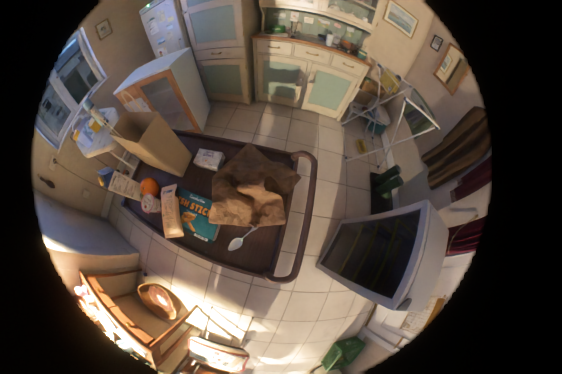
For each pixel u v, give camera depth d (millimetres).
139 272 732
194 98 1090
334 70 989
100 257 350
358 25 566
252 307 716
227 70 1201
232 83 1355
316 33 947
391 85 646
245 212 382
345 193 1151
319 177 1226
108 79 637
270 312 690
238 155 487
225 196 349
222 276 845
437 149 478
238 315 668
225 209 348
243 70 1168
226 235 372
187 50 775
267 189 390
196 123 1201
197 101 1161
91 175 719
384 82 739
